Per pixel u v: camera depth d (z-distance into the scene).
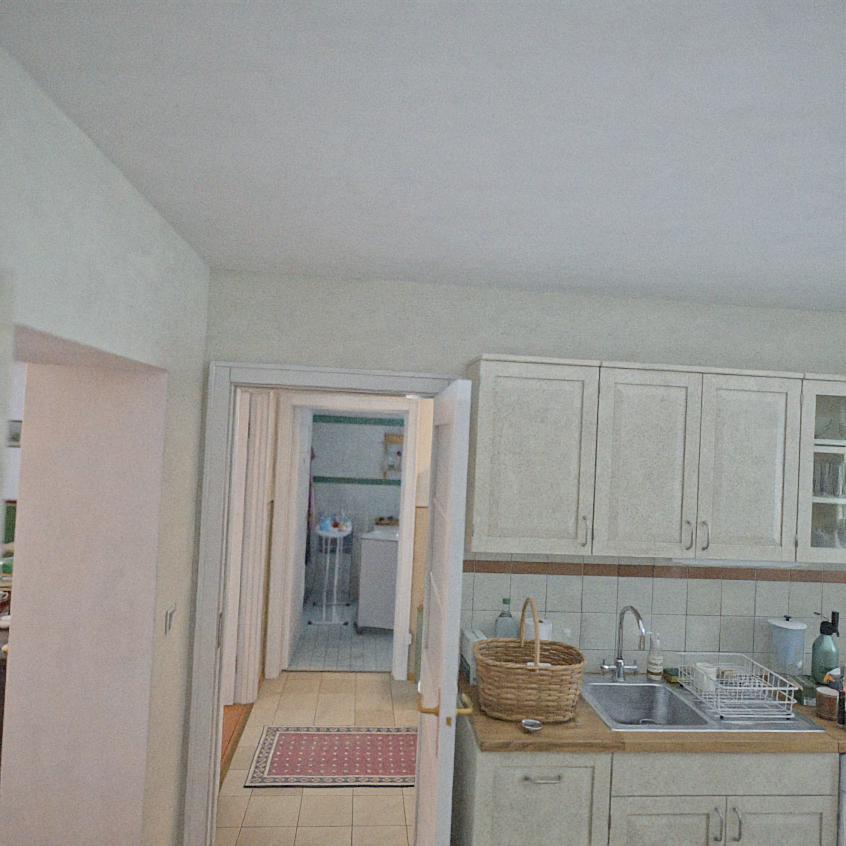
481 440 2.350
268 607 4.714
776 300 2.672
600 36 0.989
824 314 2.833
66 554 2.073
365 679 4.791
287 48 1.061
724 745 2.123
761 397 2.460
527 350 2.702
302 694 4.466
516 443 2.364
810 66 1.040
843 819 2.166
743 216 1.725
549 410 2.378
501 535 2.358
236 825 2.972
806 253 2.020
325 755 3.635
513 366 2.366
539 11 0.938
